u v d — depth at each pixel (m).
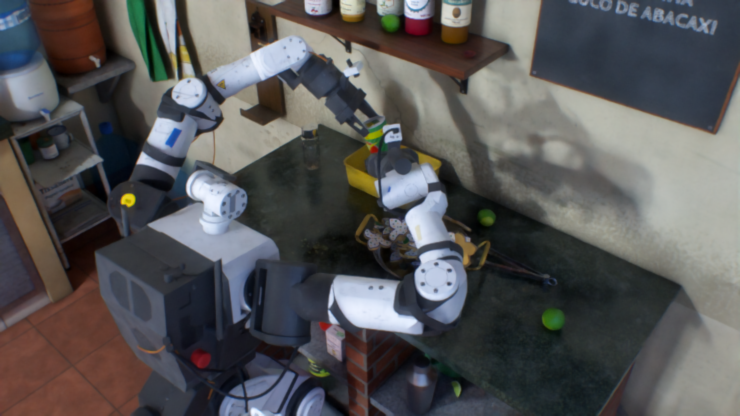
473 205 1.839
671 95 1.350
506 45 1.559
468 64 1.479
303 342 1.149
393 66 1.860
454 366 1.404
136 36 2.662
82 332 2.689
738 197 1.376
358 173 1.859
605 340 1.441
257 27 2.114
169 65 2.723
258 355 1.668
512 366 1.388
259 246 1.244
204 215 1.249
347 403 2.300
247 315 1.264
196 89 1.411
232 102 2.535
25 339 2.664
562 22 1.432
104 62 2.889
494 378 1.364
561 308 1.519
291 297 1.138
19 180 2.471
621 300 1.536
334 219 1.799
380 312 1.096
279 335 1.140
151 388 1.362
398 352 1.868
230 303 1.189
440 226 1.189
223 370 1.295
